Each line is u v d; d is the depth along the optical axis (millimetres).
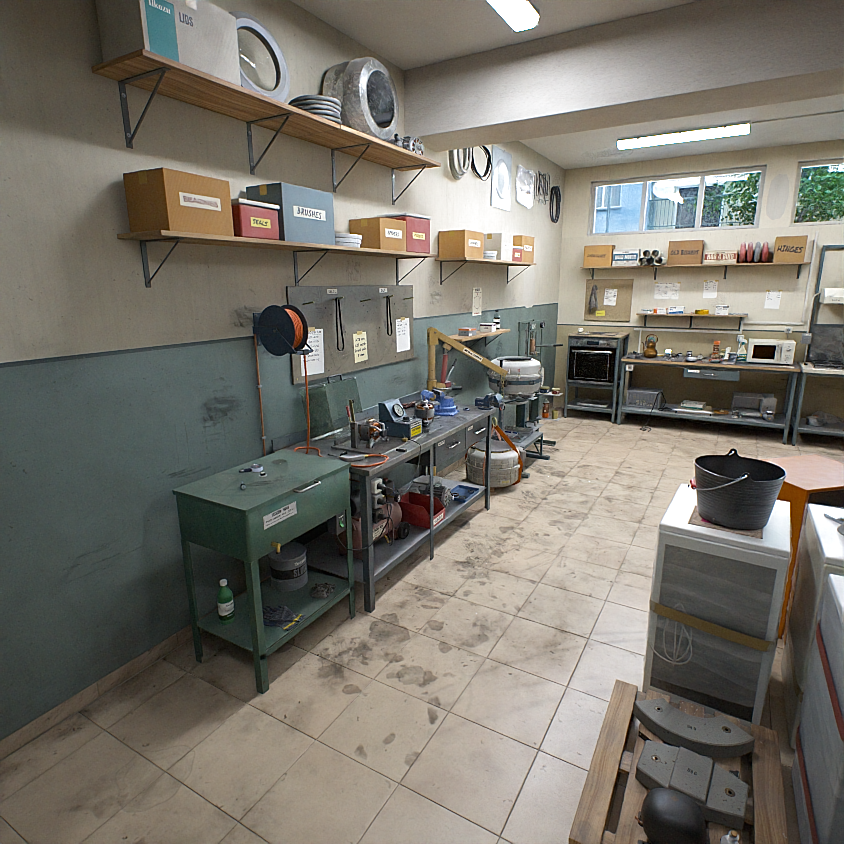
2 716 2113
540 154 6453
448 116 3798
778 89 3030
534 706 2381
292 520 2490
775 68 2858
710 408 6764
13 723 2151
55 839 1823
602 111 3397
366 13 3074
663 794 1663
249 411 3017
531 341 5822
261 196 2752
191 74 2144
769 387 6680
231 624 2633
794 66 2818
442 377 4591
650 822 1623
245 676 2577
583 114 3455
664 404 6962
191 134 2519
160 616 2676
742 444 6201
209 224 2350
